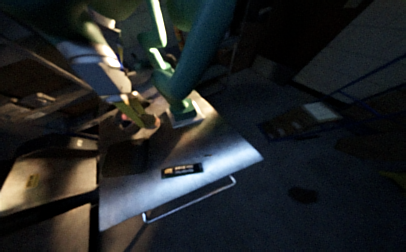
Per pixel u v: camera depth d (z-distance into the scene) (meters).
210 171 0.372
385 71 0.886
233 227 0.879
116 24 0.813
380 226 0.754
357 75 1.020
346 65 1.040
